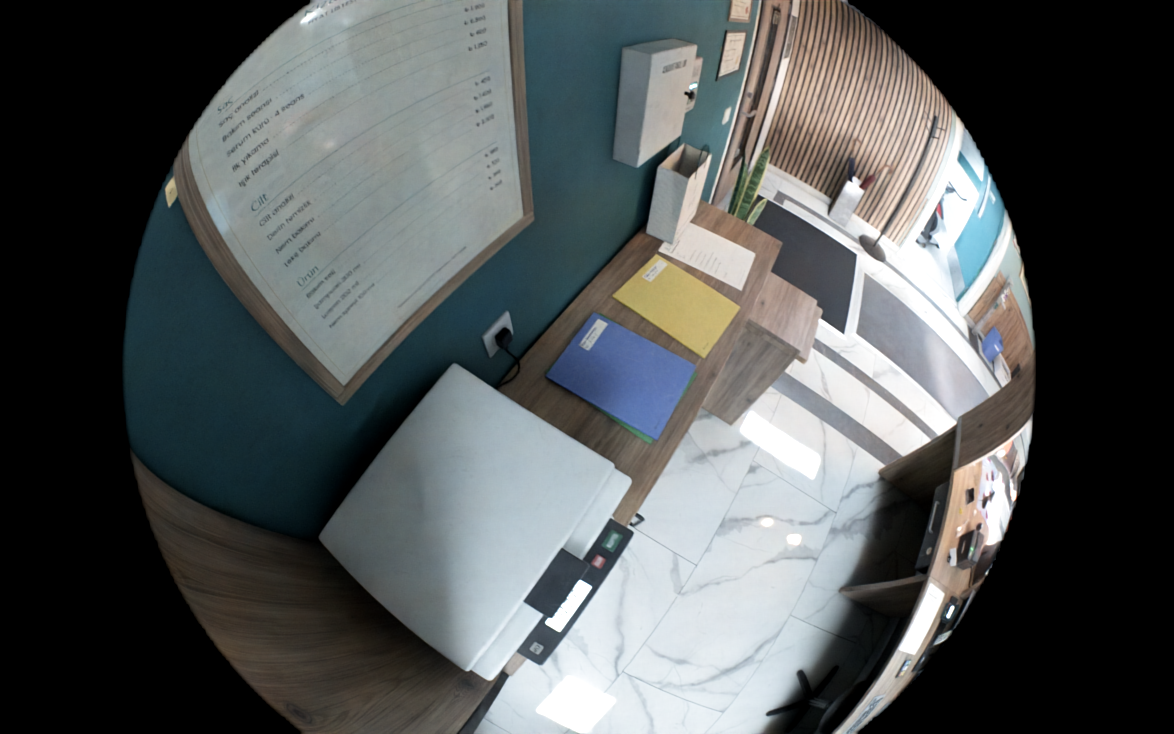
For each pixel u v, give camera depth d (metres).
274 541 0.429
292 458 0.467
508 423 0.603
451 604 0.465
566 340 1.040
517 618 0.479
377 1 0.181
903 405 1.948
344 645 0.340
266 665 0.158
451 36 0.300
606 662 1.340
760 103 1.942
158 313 0.175
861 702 0.564
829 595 1.429
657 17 0.577
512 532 0.523
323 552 0.568
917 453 1.411
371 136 0.320
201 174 0.154
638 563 1.567
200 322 0.245
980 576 0.580
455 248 0.561
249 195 0.229
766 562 1.548
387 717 0.244
